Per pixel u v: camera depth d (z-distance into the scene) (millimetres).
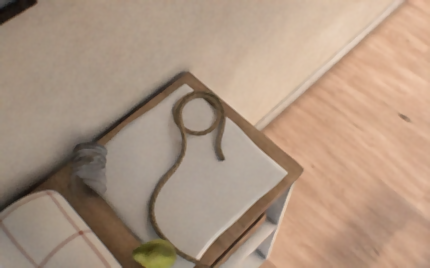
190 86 1263
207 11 1205
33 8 805
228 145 1173
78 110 1071
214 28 1283
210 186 1116
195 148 1167
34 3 769
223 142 1177
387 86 2244
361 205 1936
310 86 2237
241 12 1337
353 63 2312
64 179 1120
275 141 2082
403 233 1878
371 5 2184
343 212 1919
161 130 1192
